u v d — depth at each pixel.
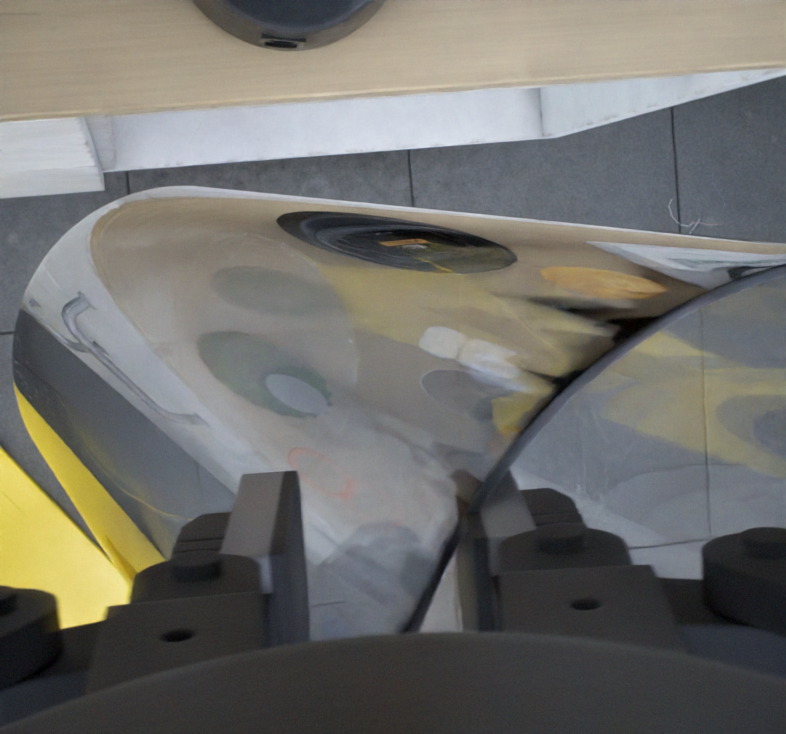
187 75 0.674
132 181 1.554
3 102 0.661
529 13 0.699
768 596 0.128
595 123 1.354
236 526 0.159
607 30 0.706
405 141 1.489
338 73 0.686
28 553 1.554
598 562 0.135
